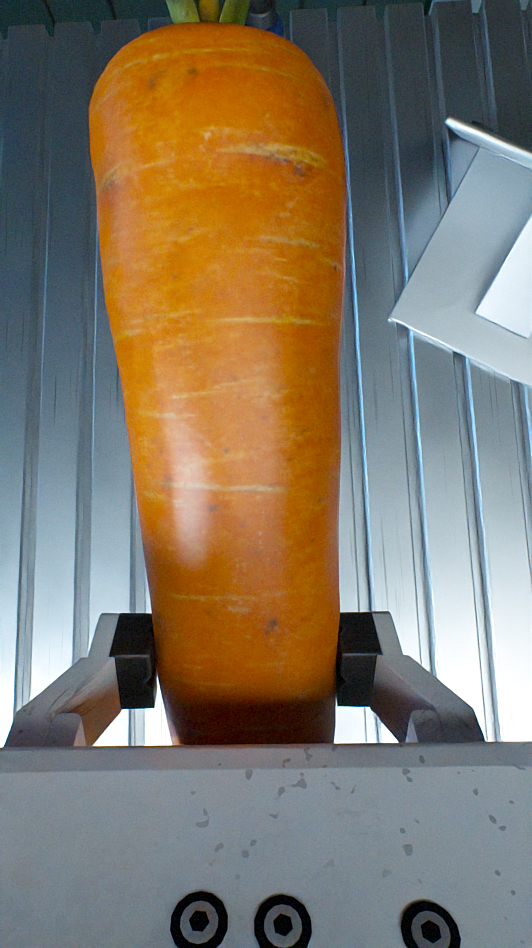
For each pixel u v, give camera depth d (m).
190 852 0.101
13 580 0.428
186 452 0.135
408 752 0.118
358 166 0.475
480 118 0.478
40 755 0.116
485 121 0.491
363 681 0.155
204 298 0.130
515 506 0.424
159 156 0.128
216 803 0.108
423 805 0.108
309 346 0.137
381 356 0.447
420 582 0.429
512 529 0.421
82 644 0.430
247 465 0.133
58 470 0.440
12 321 0.462
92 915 0.093
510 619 0.411
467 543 0.421
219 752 0.117
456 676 0.406
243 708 0.143
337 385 0.149
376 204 0.469
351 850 0.101
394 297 0.455
